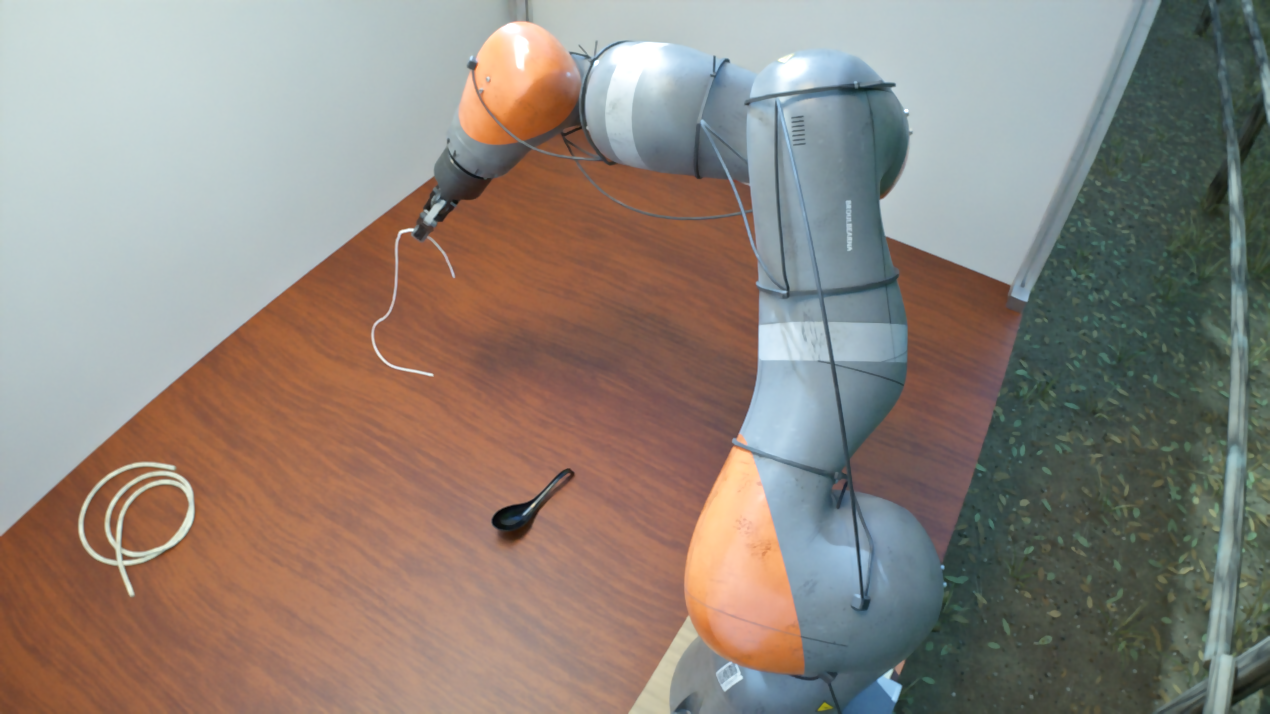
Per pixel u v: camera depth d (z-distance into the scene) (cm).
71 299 108.3
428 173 175.3
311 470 121.3
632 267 156.1
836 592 61.4
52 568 106.2
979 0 123.1
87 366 115.3
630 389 134.3
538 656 101.7
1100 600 190.0
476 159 94.3
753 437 67.0
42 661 95.8
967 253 156.5
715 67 73.2
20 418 106.7
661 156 77.8
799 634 62.0
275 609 104.7
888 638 62.3
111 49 98.1
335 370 136.0
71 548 108.9
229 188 128.2
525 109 86.5
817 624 61.5
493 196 172.0
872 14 135.5
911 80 139.7
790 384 65.4
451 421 128.8
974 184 145.9
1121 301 273.3
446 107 171.0
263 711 94.4
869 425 64.9
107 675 95.6
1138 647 180.0
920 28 132.3
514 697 97.7
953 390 135.2
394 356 138.6
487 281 152.6
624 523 116.3
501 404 131.5
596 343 141.6
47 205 98.9
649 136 76.1
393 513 116.4
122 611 102.5
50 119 94.1
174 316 128.1
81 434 118.5
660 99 73.9
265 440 125.0
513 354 139.4
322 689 97.1
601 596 108.0
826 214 61.9
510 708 96.6
